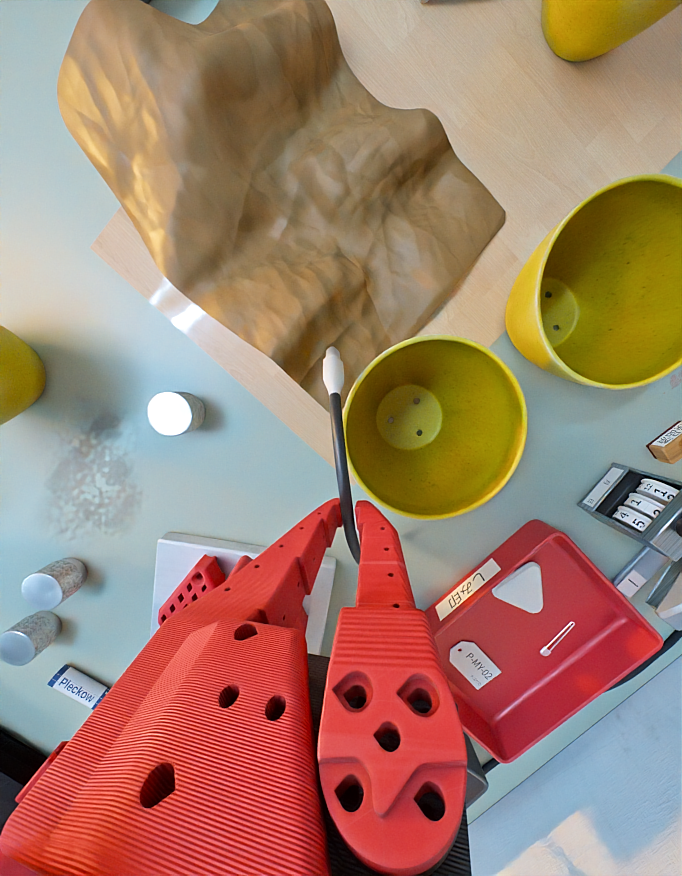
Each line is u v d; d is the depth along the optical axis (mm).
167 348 219
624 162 202
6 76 192
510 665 260
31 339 218
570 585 249
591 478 237
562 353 210
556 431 231
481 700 265
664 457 224
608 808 243
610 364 184
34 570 246
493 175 202
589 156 201
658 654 257
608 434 232
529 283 152
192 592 215
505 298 214
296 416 226
